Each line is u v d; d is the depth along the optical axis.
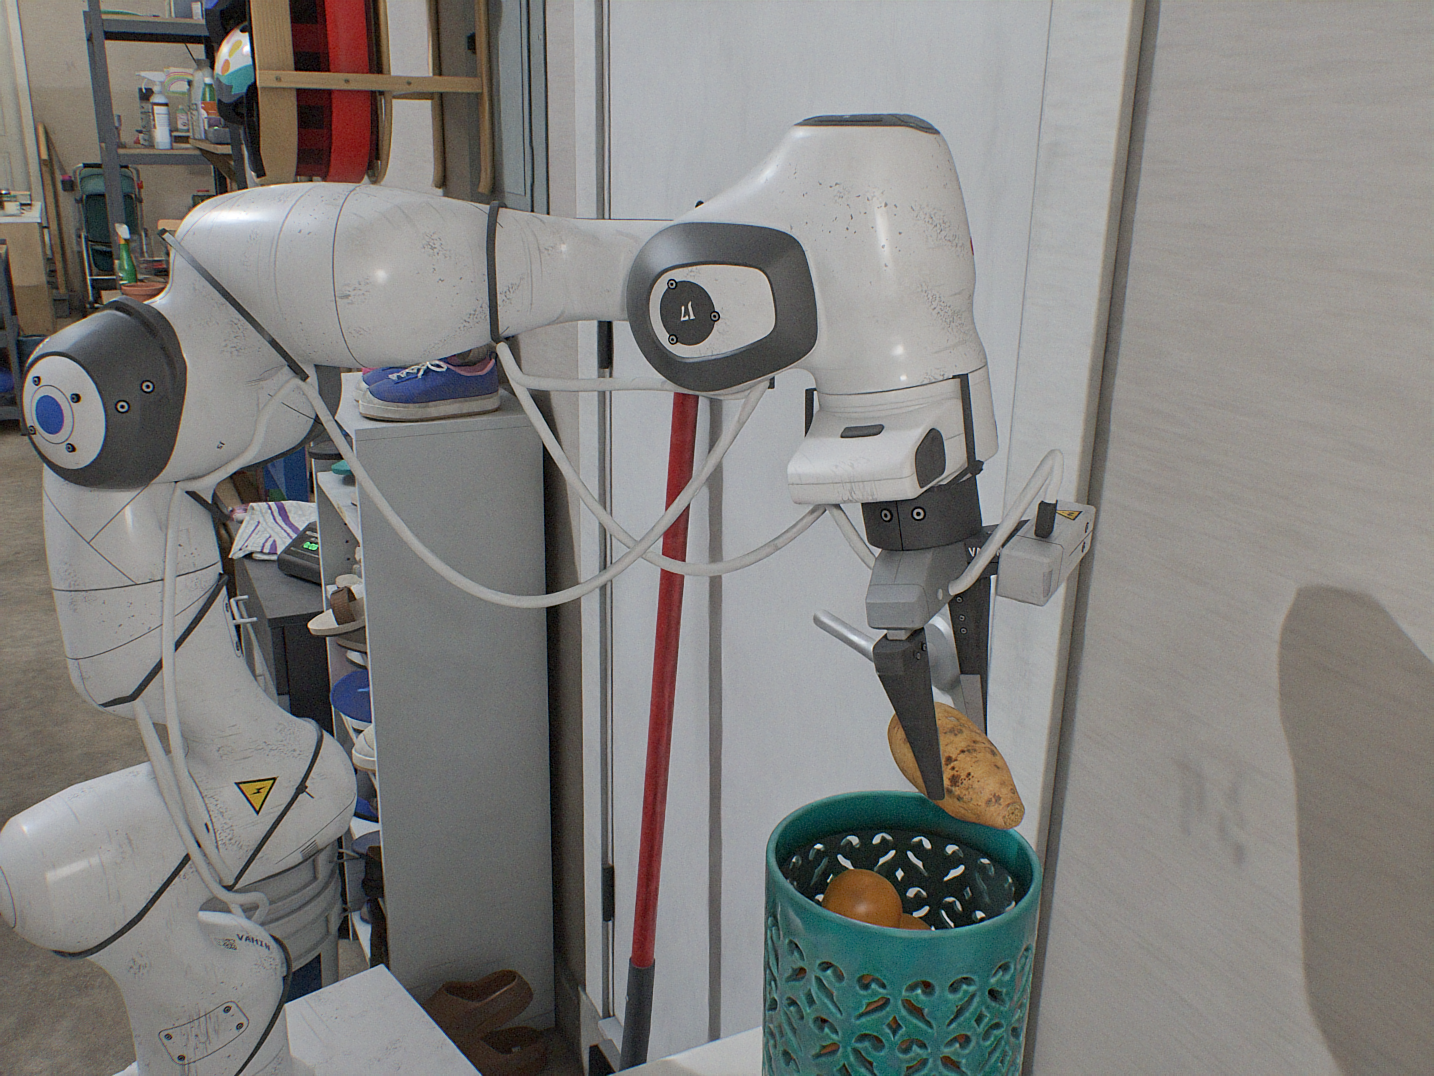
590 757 1.907
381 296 0.722
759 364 0.636
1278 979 0.791
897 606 0.634
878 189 0.594
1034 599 0.611
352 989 1.282
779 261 0.612
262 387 0.831
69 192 9.543
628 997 1.615
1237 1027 0.826
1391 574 0.687
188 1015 0.928
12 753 3.110
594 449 1.733
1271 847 0.783
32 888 0.836
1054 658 0.925
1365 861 0.724
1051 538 0.628
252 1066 0.968
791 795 1.357
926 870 0.838
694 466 1.479
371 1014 1.247
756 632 1.386
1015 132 0.915
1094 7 0.814
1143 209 0.815
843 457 0.597
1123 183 0.824
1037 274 0.892
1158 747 0.860
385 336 0.736
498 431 1.865
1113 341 0.852
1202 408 0.791
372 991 1.280
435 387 1.823
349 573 2.227
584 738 1.922
